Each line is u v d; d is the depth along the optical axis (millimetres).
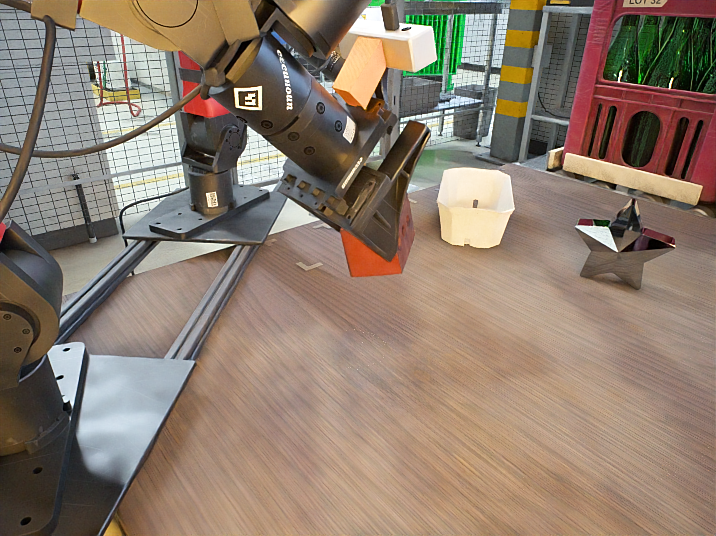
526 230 805
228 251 720
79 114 1979
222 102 329
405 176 400
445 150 3592
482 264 700
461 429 434
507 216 722
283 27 320
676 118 896
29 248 346
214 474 388
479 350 531
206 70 302
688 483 390
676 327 575
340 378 488
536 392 476
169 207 791
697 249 756
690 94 862
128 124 4093
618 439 427
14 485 334
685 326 577
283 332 552
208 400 458
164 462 397
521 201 918
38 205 1928
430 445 418
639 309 607
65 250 2118
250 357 513
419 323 572
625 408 460
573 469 399
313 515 360
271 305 599
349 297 618
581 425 440
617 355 528
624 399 470
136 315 575
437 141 3808
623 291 643
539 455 411
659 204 927
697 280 672
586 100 997
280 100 331
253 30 286
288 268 679
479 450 414
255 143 3659
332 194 378
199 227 709
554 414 451
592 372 503
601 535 350
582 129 1020
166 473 388
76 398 410
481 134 3667
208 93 326
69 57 1888
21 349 315
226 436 422
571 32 2979
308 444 416
